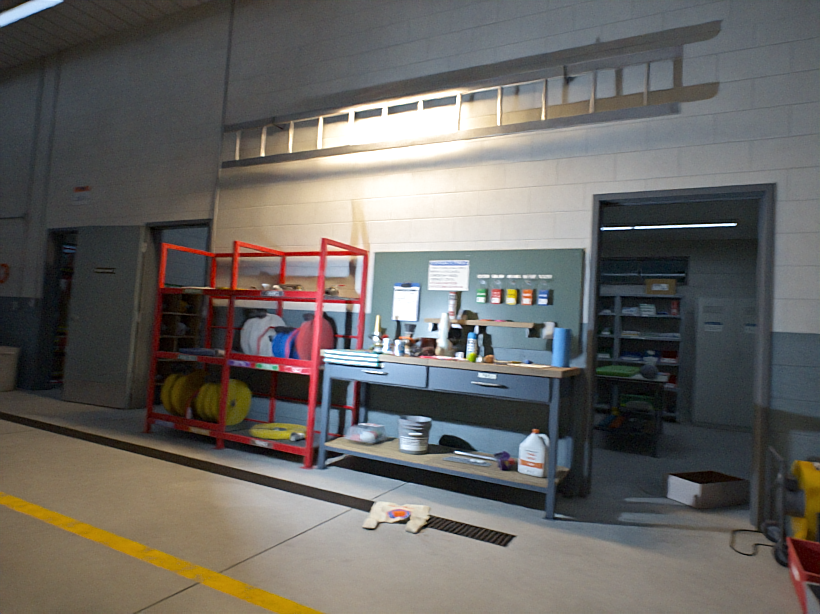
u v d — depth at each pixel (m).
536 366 3.377
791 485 2.803
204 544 2.507
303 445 4.135
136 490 3.217
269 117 5.109
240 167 5.421
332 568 2.342
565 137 3.897
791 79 3.274
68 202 6.804
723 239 7.824
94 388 6.039
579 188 3.823
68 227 6.748
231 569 2.273
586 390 3.691
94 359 6.071
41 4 5.993
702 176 3.462
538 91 4.019
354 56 4.851
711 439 6.392
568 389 3.621
